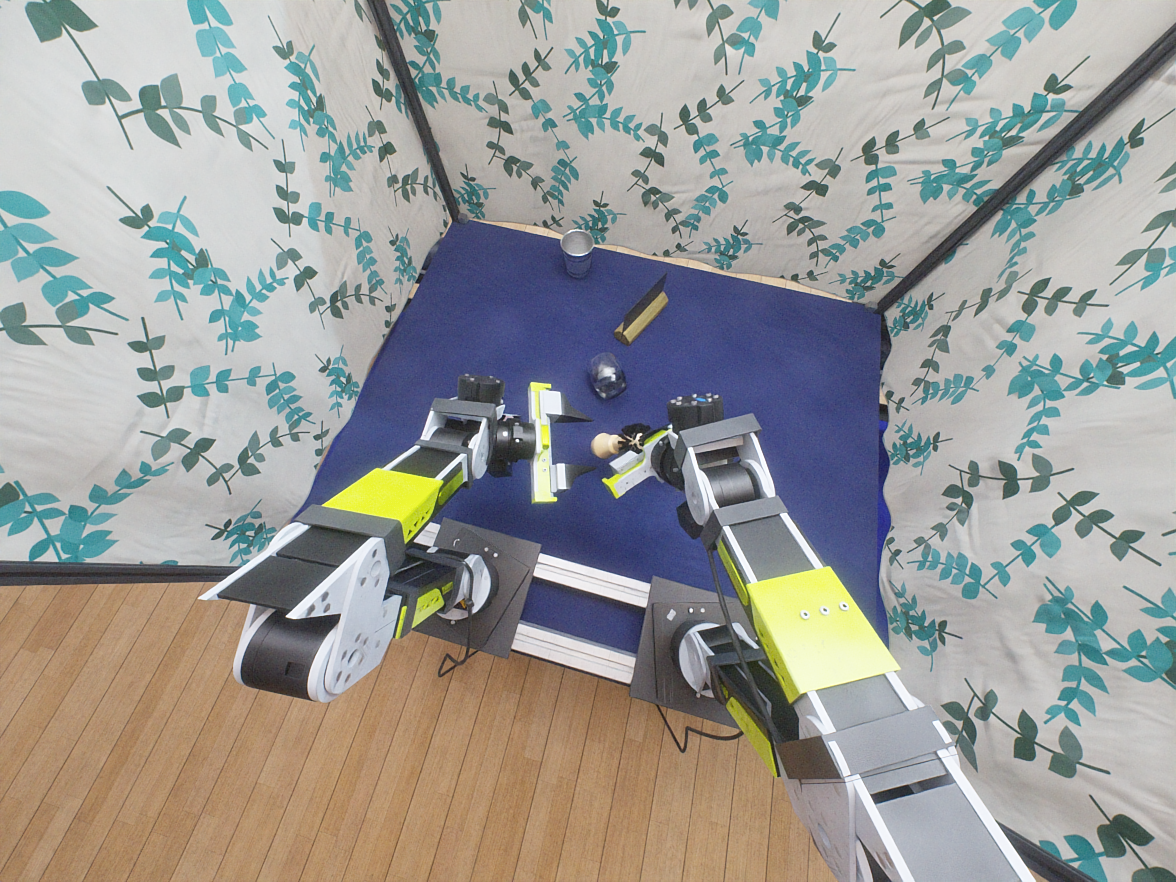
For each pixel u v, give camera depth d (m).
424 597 0.383
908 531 0.693
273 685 0.253
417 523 0.339
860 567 0.722
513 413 0.816
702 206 0.822
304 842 1.215
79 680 1.352
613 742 1.314
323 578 0.250
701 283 0.937
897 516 0.737
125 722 1.313
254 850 1.206
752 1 0.526
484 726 1.324
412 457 0.417
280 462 0.678
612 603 0.695
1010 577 0.497
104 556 0.470
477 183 0.897
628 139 0.733
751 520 0.341
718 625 0.567
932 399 0.715
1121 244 0.470
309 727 1.315
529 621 0.683
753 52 0.576
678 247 0.930
